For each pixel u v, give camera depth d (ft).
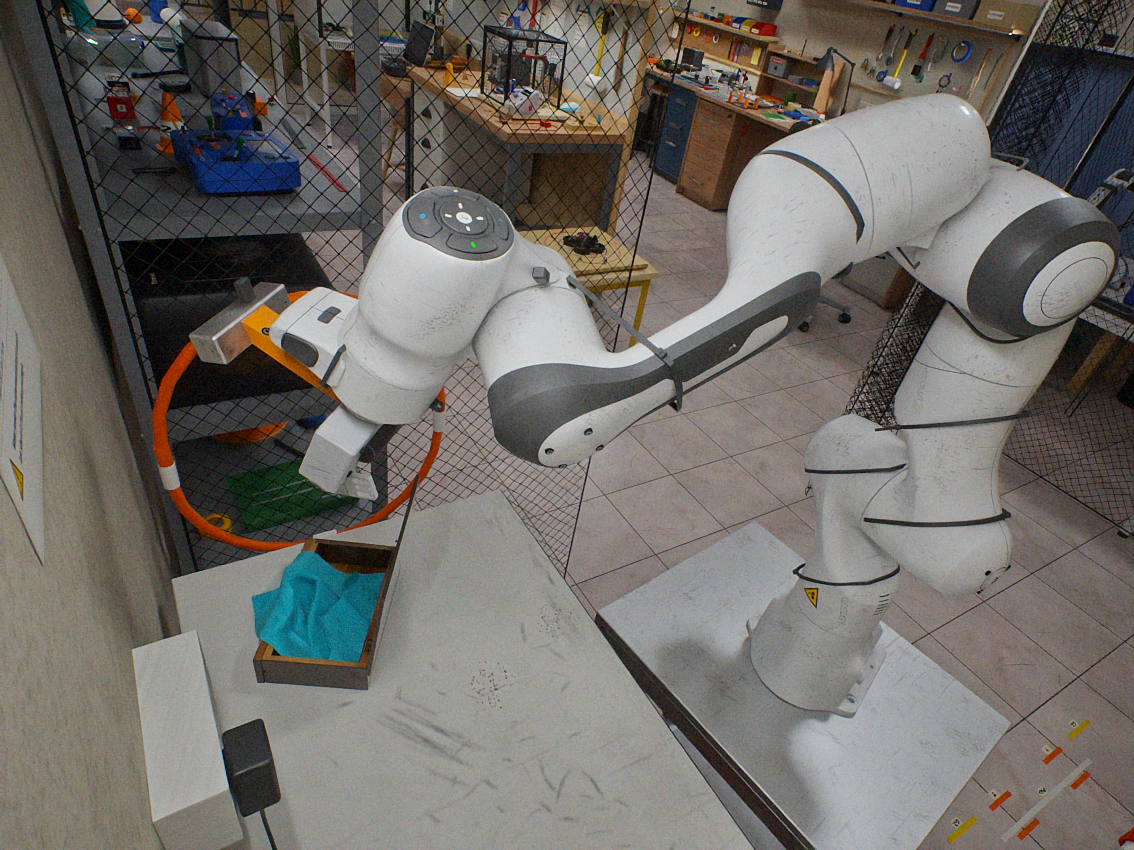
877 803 2.769
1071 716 6.339
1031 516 8.754
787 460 8.913
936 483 2.275
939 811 2.786
